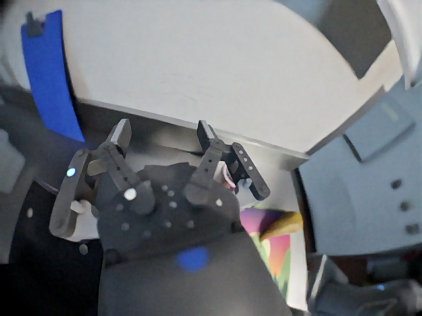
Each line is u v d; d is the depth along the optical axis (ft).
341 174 3.219
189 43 0.447
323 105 0.654
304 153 1.145
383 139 1.690
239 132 0.937
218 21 0.369
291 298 0.440
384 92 0.420
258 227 0.804
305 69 0.495
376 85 0.416
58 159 0.501
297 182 5.234
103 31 0.317
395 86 1.376
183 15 0.342
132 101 0.706
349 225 2.267
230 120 0.840
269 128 0.882
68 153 0.573
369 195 2.008
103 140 0.785
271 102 0.694
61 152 0.540
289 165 1.183
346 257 1.801
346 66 0.412
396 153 1.432
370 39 0.239
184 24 0.375
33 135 0.406
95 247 0.167
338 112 0.675
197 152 1.031
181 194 0.194
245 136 0.920
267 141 1.012
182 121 0.795
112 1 0.217
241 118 0.819
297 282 0.541
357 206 2.276
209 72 0.568
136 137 0.894
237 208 0.208
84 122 0.737
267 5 0.295
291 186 1.184
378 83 0.398
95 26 0.280
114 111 0.658
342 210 2.740
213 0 0.297
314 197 4.090
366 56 0.318
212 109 0.768
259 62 0.508
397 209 1.025
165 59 0.502
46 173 0.390
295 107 0.703
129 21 0.320
